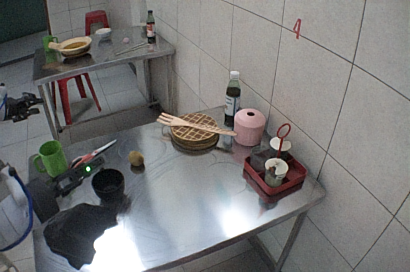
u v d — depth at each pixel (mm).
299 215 994
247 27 1102
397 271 670
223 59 1344
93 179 849
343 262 902
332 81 793
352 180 808
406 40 532
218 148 1074
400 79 580
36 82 1527
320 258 1025
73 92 2904
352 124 764
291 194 899
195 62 1641
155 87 2555
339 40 724
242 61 1204
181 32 1710
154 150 1061
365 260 796
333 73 781
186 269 1453
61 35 3790
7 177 411
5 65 3605
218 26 1300
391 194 674
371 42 629
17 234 412
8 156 2098
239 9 1113
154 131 1149
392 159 654
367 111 702
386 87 626
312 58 841
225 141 1106
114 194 822
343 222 876
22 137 2300
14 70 3438
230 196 896
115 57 1727
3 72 3414
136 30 2136
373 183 731
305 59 870
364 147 739
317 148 927
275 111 1091
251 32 1089
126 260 711
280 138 877
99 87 2978
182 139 1057
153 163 1007
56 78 1578
